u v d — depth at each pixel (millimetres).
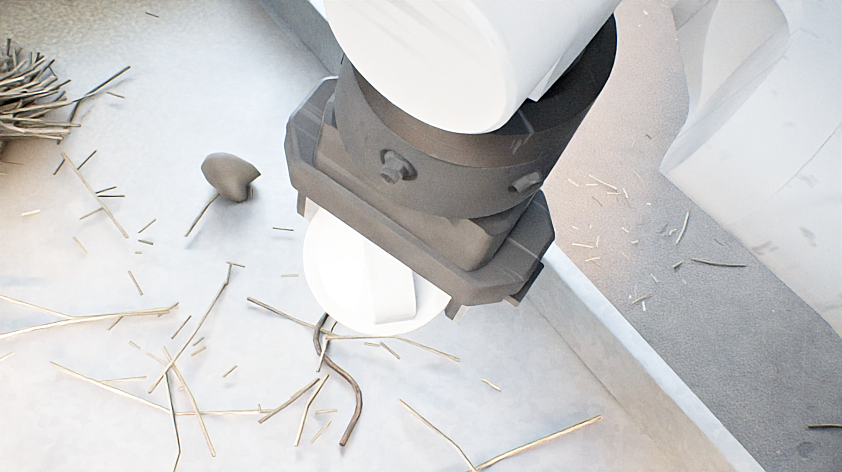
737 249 1936
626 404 715
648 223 1968
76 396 711
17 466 677
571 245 1929
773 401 1733
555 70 364
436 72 343
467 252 499
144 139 865
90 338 741
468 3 314
